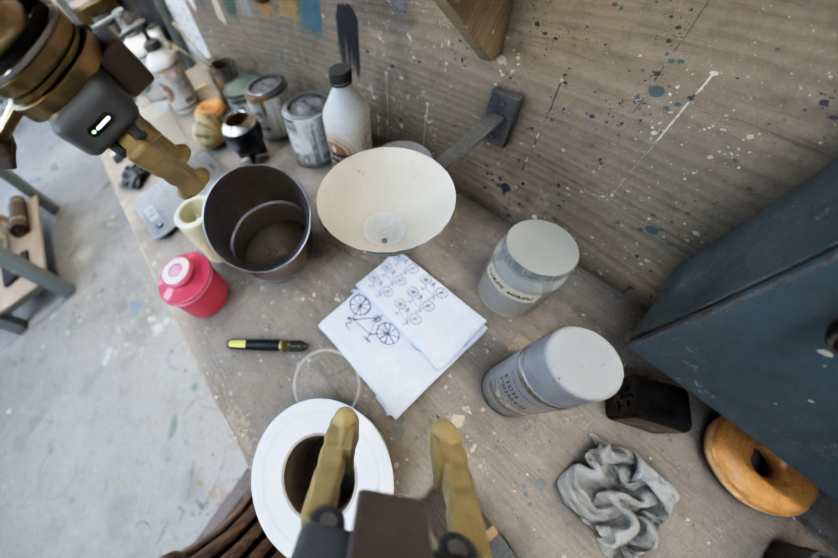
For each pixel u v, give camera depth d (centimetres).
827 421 17.5
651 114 26.9
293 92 86.1
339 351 46.8
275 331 51.0
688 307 24.0
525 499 32.3
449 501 15.8
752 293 18.0
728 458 27.1
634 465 31.0
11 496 127.6
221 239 50.5
